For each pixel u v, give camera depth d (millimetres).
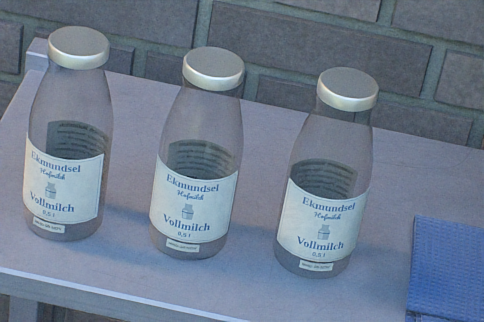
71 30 1207
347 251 1278
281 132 1474
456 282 1295
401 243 1350
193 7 1508
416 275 1293
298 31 1504
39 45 1504
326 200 1230
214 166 1304
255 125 1477
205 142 1292
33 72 1497
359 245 1338
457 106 1532
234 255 1298
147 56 1551
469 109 1532
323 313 1251
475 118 1537
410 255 1337
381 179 1431
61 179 1232
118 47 1551
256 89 1560
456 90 1516
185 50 1546
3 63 1585
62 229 1263
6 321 1803
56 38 1193
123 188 1356
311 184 1312
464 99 1520
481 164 1480
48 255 1260
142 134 1434
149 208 1337
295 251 1270
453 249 1335
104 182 1263
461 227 1362
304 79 1543
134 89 1499
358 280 1295
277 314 1241
